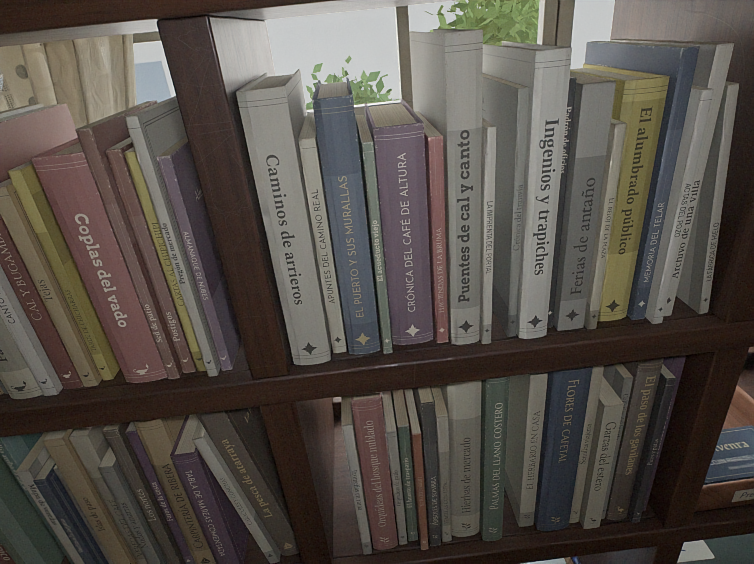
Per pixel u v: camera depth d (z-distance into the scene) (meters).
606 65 0.408
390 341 0.399
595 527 0.531
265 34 0.473
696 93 0.325
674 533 0.525
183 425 0.472
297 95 0.374
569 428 0.461
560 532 0.530
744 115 0.354
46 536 0.534
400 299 0.391
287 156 0.320
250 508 0.492
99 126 0.318
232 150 0.304
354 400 0.433
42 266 0.349
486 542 0.528
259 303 0.357
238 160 0.307
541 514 0.522
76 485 0.448
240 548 0.527
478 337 0.406
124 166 0.324
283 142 0.315
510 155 0.347
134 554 0.509
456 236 0.359
